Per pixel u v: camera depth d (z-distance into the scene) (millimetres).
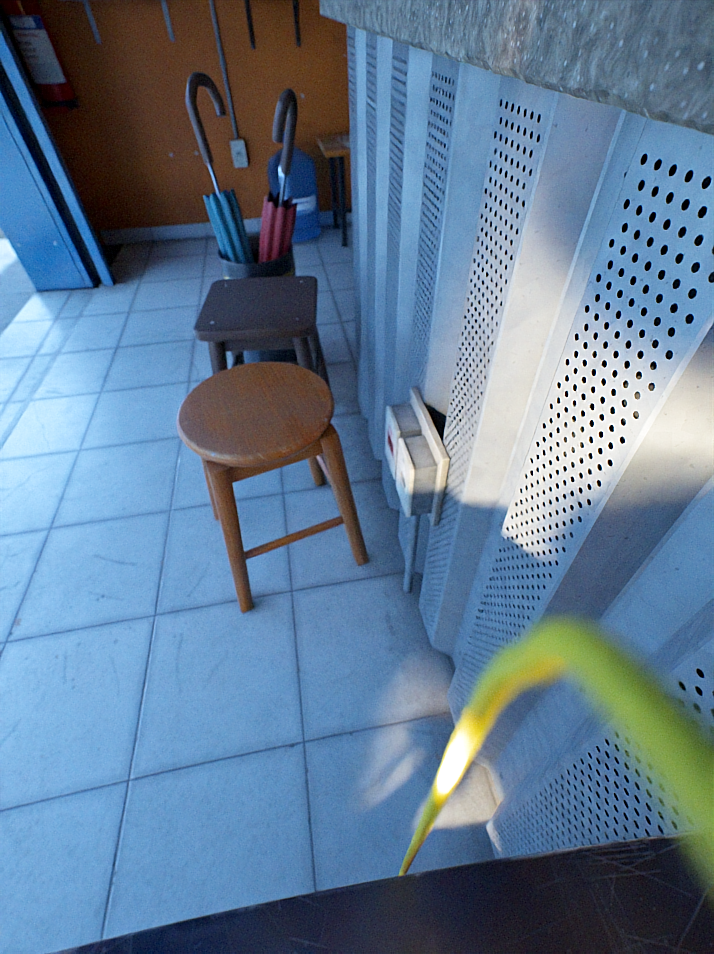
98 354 1901
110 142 2453
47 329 2061
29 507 1325
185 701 937
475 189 516
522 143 365
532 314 419
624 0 207
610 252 286
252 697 936
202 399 907
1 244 2806
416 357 811
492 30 315
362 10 639
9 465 1451
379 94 773
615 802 374
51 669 997
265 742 879
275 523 1245
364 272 1167
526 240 382
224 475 812
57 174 2020
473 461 568
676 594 322
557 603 424
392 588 1093
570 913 174
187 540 1218
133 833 798
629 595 369
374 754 858
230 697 938
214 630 1039
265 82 2385
